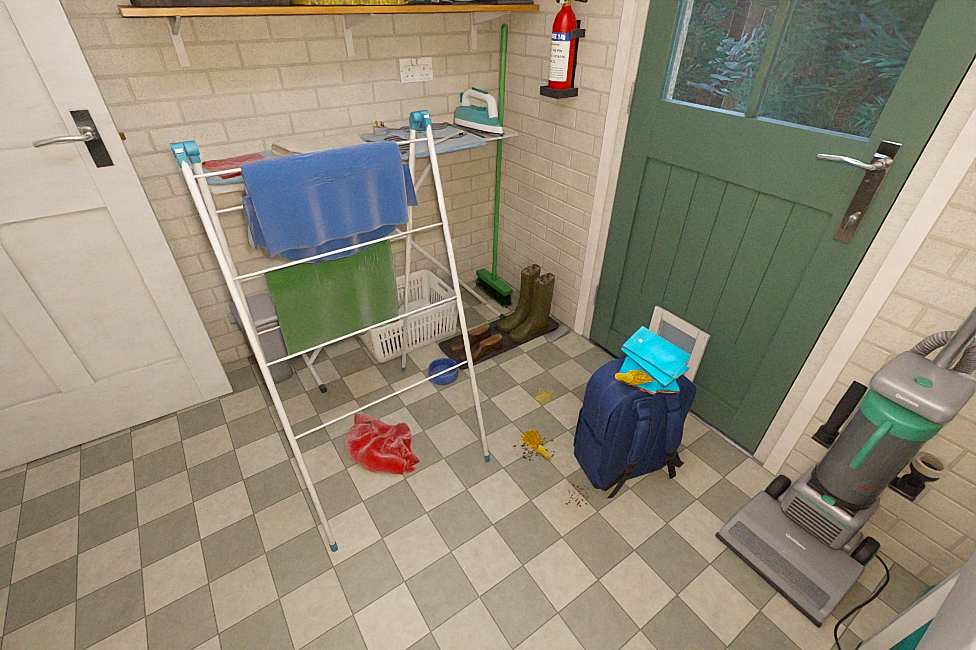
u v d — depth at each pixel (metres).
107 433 1.687
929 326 1.095
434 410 1.814
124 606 1.231
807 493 1.251
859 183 1.127
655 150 1.563
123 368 1.615
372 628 1.194
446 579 1.295
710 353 1.664
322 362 2.041
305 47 1.607
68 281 1.402
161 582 1.282
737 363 1.587
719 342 1.618
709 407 1.735
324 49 1.642
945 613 0.697
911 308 1.113
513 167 2.212
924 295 1.084
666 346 1.343
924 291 1.081
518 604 1.244
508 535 1.401
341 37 1.656
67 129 1.221
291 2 1.336
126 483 1.536
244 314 1.044
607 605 1.243
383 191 1.161
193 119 1.529
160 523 1.422
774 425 1.535
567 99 1.791
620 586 1.283
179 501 1.484
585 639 1.178
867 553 1.270
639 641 1.175
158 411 1.749
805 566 1.258
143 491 1.512
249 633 1.182
